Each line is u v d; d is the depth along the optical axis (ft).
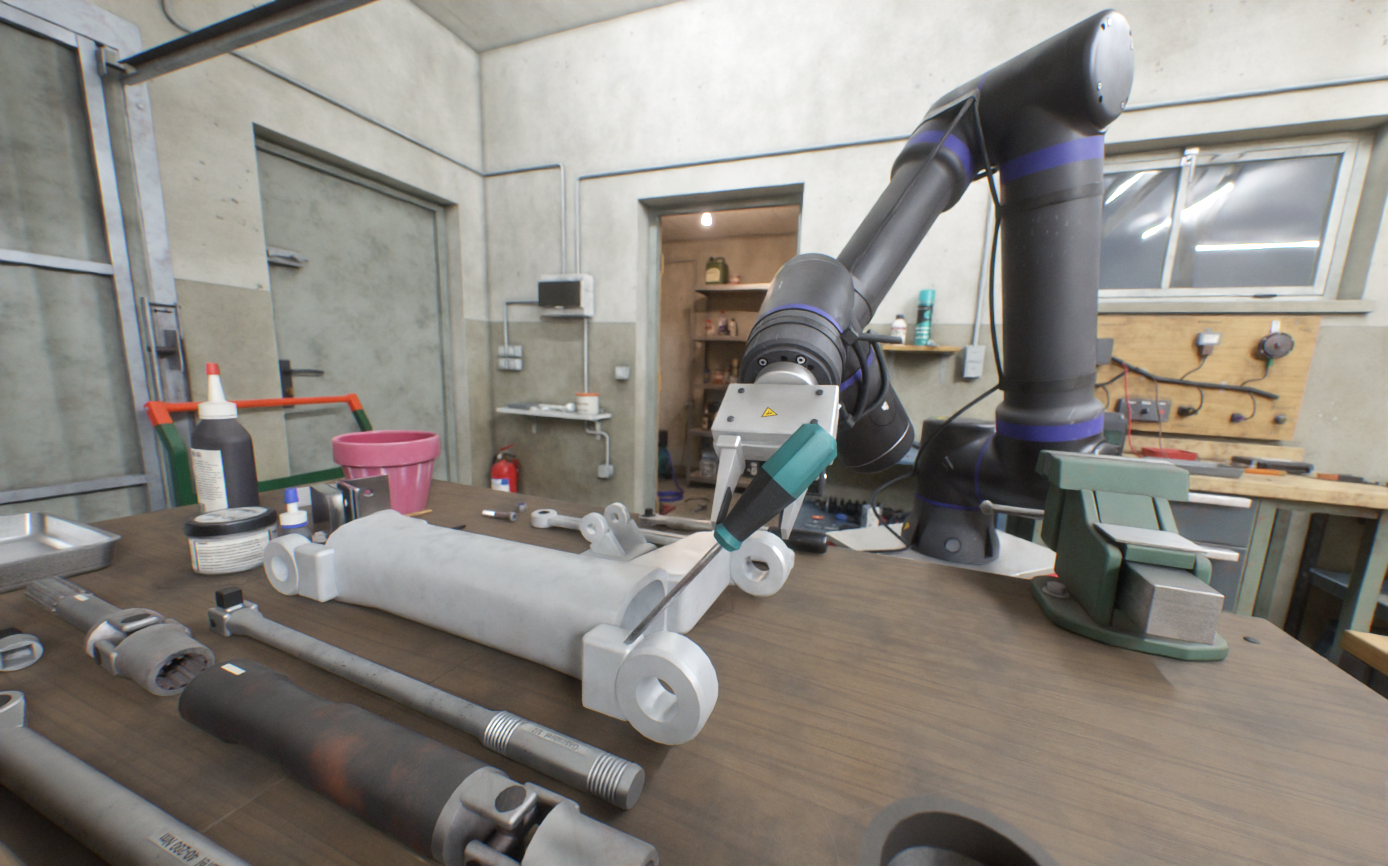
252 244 5.950
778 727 1.089
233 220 5.764
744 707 1.149
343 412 7.560
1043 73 2.005
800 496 1.043
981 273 6.293
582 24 7.821
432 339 8.873
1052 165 2.103
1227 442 5.624
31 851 0.756
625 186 7.981
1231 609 4.613
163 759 0.935
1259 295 5.566
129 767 0.914
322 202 7.030
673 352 15.419
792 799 0.907
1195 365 5.527
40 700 1.074
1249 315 5.403
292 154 6.553
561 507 2.685
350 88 6.802
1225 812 0.919
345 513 1.834
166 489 5.449
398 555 1.376
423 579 1.319
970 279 6.348
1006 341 2.536
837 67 6.584
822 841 0.828
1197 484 4.496
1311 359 5.170
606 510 1.638
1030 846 0.430
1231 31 5.151
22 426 4.516
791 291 1.461
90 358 4.858
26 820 0.804
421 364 8.715
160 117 5.137
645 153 7.773
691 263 14.788
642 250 8.225
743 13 6.934
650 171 7.784
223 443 1.959
